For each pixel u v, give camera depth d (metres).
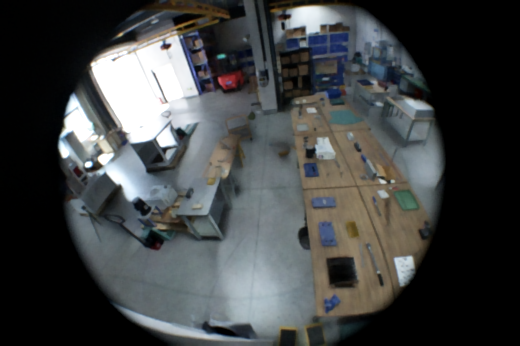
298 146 3.241
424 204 2.617
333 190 2.309
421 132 4.099
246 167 4.431
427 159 3.354
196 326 2.024
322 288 1.474
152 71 10.457
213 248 2.905
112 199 4.525
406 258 1.447
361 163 2.579
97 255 3.128
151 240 2.927
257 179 4.006
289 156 4.428
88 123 6.935
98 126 7.425
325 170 2.626
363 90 6.920
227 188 3.974
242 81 10.599
